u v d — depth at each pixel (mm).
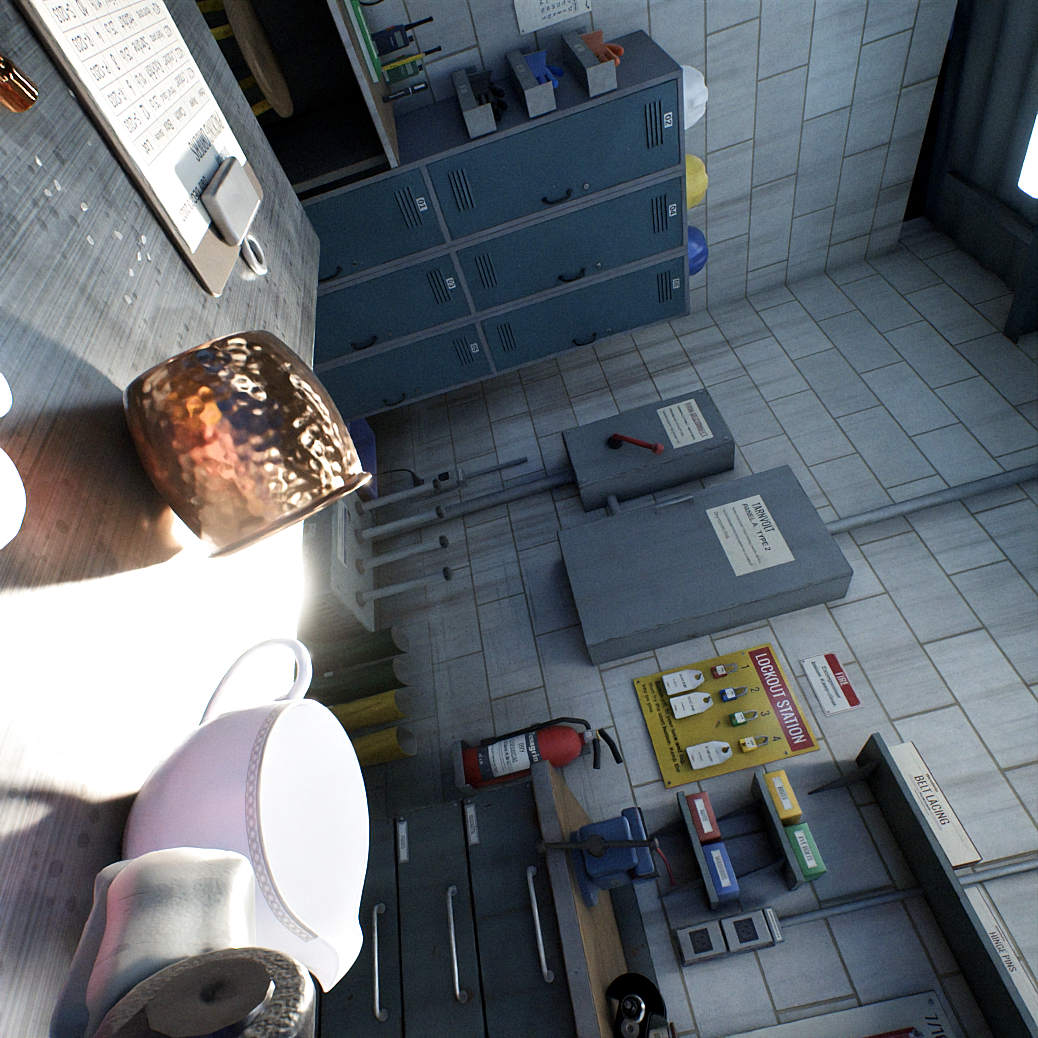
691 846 1761
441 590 2552
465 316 2476
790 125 2564
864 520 2210
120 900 51
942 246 3041
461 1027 1145
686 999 1612
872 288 2986
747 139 2576
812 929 1634
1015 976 1371
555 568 2483
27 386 253
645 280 2493
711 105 2454
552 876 1215
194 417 271
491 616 2424
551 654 2270
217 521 288
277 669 378
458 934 1234
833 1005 1538
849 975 1564
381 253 2226
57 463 257
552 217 2234
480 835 1332
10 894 191
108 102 364
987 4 2366
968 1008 1479
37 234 284
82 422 277
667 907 1738
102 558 266
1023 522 2140
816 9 2270
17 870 195
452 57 2190
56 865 208
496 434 3013
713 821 1671
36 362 261
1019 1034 1311
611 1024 1175
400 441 3148
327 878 274
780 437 2598
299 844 288
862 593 2128
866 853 1702
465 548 2650
